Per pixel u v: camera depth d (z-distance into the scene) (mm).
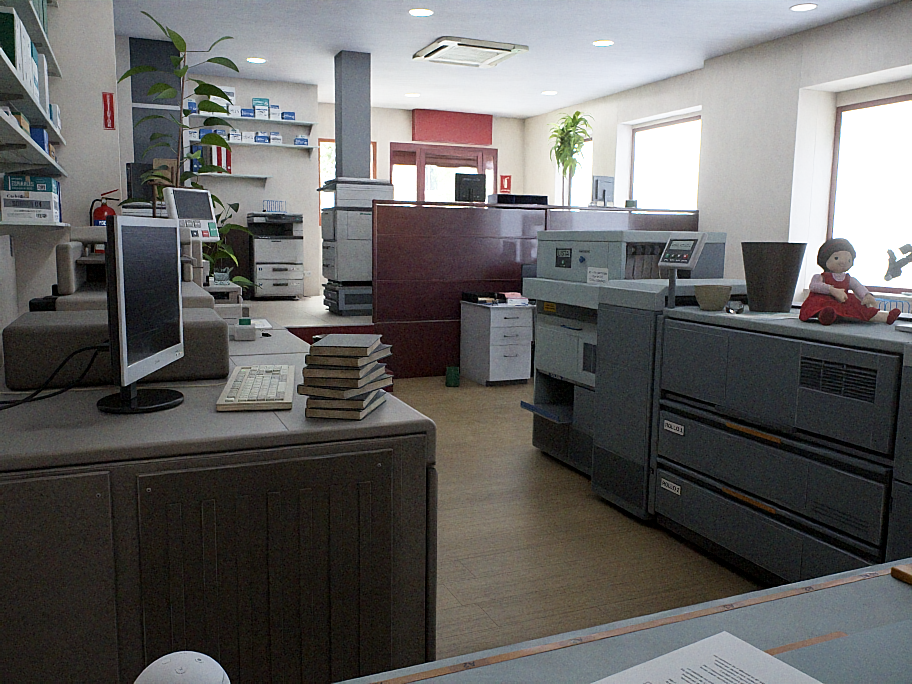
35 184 4366
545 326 4678
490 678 877
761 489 2916
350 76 8167
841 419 2576
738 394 3011
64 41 5137
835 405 2596
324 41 7752
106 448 1319
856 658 822
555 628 2683
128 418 1519
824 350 2629
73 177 5260
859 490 2522
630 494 3695
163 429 1438
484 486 4202
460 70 9017
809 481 2709
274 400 1617
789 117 7305
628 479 3705
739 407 3009
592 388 4261
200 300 2270
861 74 6576
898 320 3044
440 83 9798
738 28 7074
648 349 3521
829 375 2621
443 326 7457
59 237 5274
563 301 4288
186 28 7331
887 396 2415
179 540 1367
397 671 888
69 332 1788
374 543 1520
